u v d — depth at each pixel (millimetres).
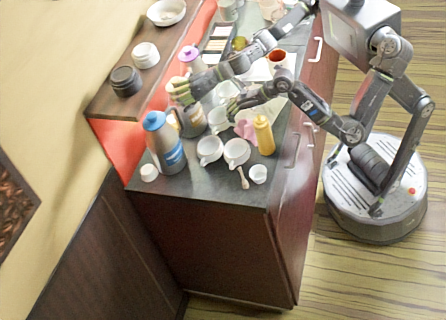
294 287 2057
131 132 1831
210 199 1700
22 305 1346
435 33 3506
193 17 1902
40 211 1404
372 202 2297
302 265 2206
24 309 1353
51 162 1444
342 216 2319
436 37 3472
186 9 1944
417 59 3331
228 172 1775
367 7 1768
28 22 1353
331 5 1823
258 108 1996
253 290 2085
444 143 2770
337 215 2362
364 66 1797
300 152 2153
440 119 2906
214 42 2335
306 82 2268
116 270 1760
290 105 1980
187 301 2314
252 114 1975
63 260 1489
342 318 2158
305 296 2255
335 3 1820
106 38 1696
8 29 1287
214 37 2352
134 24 1865
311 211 2399
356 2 1764
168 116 2004
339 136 1621
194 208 1777
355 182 2395
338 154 2469
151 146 1726
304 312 2203
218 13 2583
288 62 2062
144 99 1573
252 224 1745
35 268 1389
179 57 1964
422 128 2176
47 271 1434
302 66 2173
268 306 2147
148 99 1582
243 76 2122
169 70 2113
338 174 2446
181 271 2148
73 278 1538
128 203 1829
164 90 2071
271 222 1744
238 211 1714
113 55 1736
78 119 1558
